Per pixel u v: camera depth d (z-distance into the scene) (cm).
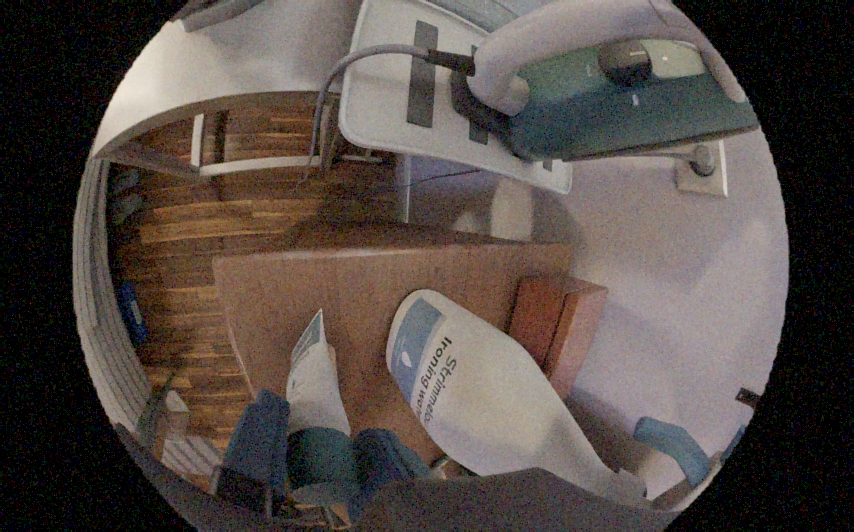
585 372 31.2
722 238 12.2
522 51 7.8
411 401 12.8
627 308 25.6
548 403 7.5
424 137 15.1
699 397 12.3
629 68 6.4
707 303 14.3
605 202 27.9
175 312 57.8
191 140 48.8
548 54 7.4
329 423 6.3
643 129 9.3
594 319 22.6
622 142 11.8
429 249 17.5
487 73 10.7
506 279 23.4
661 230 20.5
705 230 14.5
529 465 5.9
